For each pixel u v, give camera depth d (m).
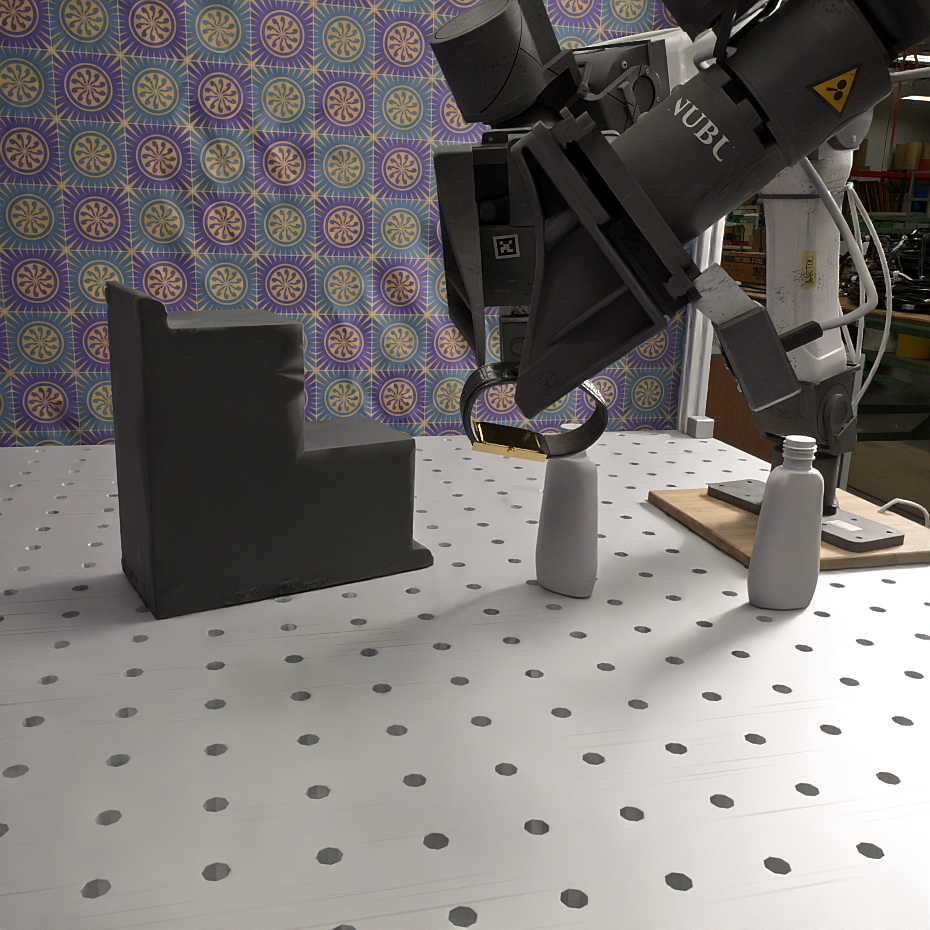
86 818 0.450
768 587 0.721
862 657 0.650
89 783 0.478
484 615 0.698
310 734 0.530
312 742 0.531
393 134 1.157
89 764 0.494
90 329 1.126
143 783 0.479
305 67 1.112
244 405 0.664
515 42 0.543
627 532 0.898
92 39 1.049
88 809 0.457
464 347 1.250
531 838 0.447
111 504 0.930
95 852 0.427
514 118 0.588
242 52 1.091
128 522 0.713
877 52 0.366
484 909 0.399
